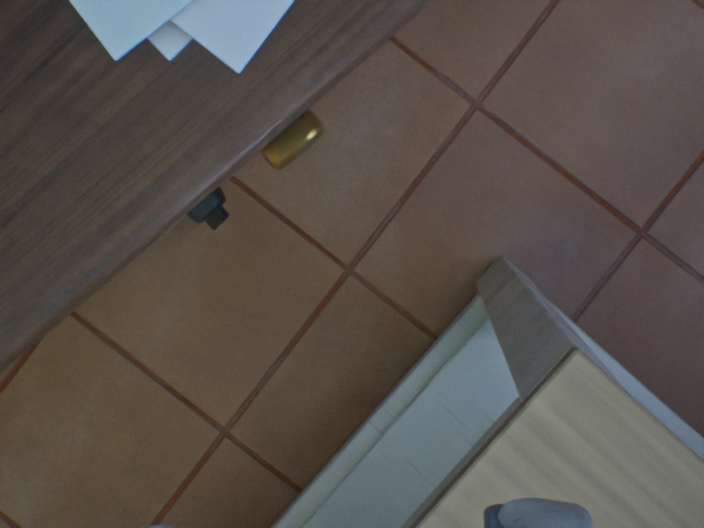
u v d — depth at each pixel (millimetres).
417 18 1470
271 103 662
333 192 1484
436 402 1337
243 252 1492
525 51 1467
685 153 1466
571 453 715
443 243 1482
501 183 1476
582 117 1468
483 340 1332
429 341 1488
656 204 1470
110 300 1501
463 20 1468
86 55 664
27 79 666
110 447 1509
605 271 1476
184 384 1502
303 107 666
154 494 1510
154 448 1507
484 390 1334
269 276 1492
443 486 753
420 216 1481
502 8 1466
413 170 1479
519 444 716
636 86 1464
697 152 1465
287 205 1487
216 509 1508
